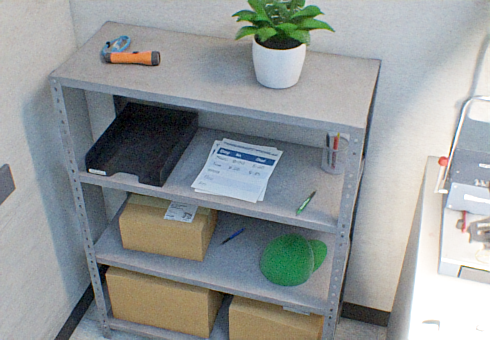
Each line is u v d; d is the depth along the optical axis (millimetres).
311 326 2225
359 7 1805
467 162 1735
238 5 1910
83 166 2037
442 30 1777
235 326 2338
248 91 1727
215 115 2187
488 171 1704
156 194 1957
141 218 2179
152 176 1993
